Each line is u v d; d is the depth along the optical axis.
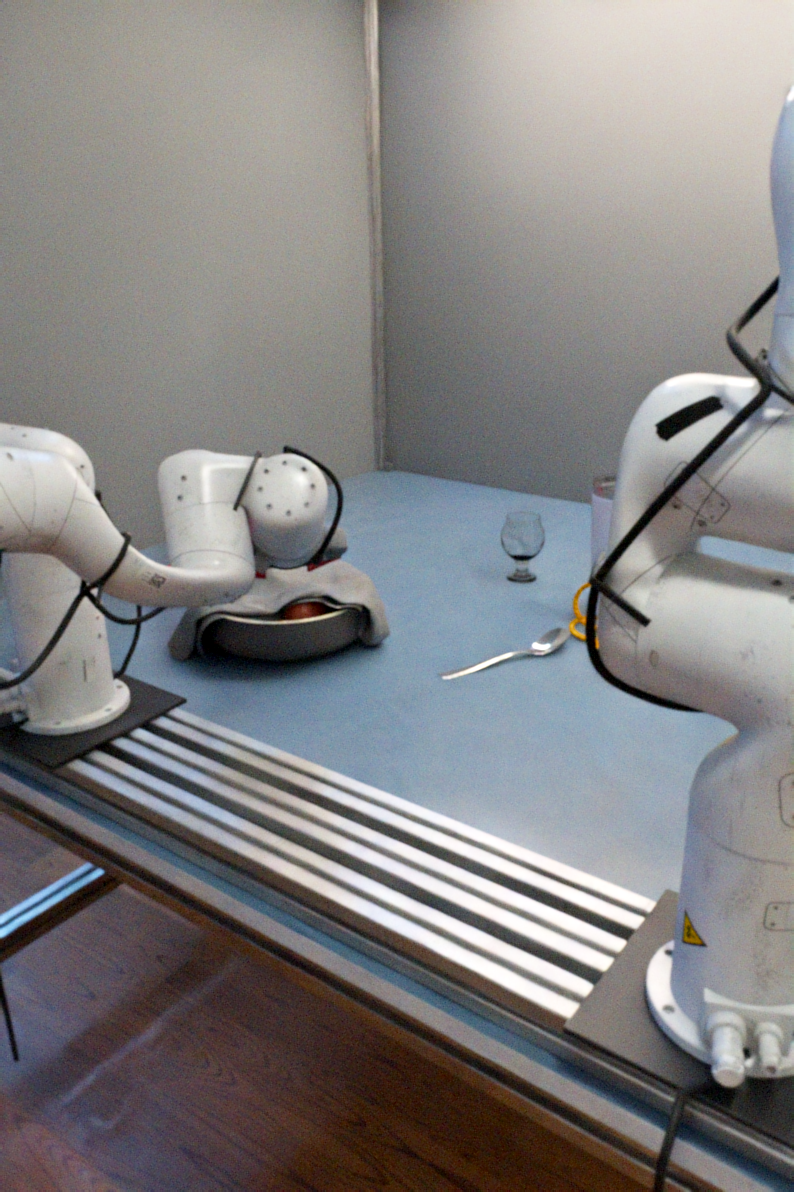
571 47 1.706
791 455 0.518
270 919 0.842
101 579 0.805
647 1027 0.664
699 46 1.584
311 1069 1.628
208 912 0.929
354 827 0.892
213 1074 1.622
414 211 1.996
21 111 1.400
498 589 1.543
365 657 1.320
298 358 1.965
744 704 0.559
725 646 0.558
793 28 1.498
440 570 1.626
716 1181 0.629
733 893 0.601
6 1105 1.572
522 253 1.882
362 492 2.072
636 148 1.694
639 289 1.768
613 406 1.868
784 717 0.542
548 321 1.894
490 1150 1.484
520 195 1.848
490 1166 1.459
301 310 1.943
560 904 0.801
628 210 1.735
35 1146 1.503
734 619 0.558
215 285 1.754
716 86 1.588
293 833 0.896
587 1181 1.434
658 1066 0.634
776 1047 0.607
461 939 0.757
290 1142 1.502
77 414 1.581
